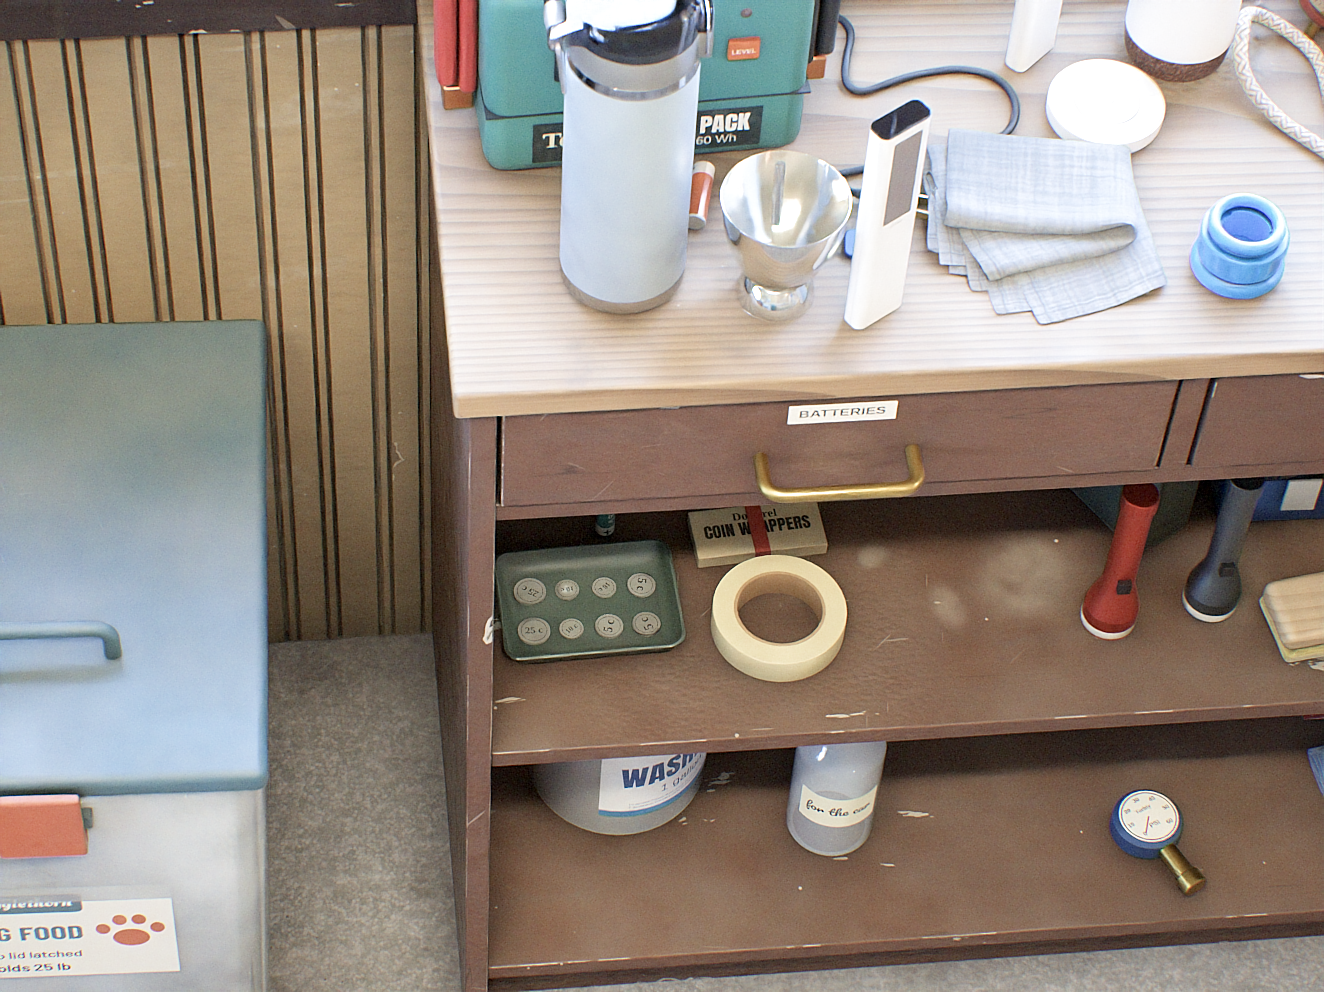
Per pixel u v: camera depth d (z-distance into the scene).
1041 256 2.173
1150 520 2.450
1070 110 2.255
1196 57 2.269
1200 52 2.266
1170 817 2.797
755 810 2.813
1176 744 2.870
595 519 2.596
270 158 2.515
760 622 2.543
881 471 2.229
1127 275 2.178
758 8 2.123
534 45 2.118
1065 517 2.615
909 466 2.201
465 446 2.209
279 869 2.865
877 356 2.138
